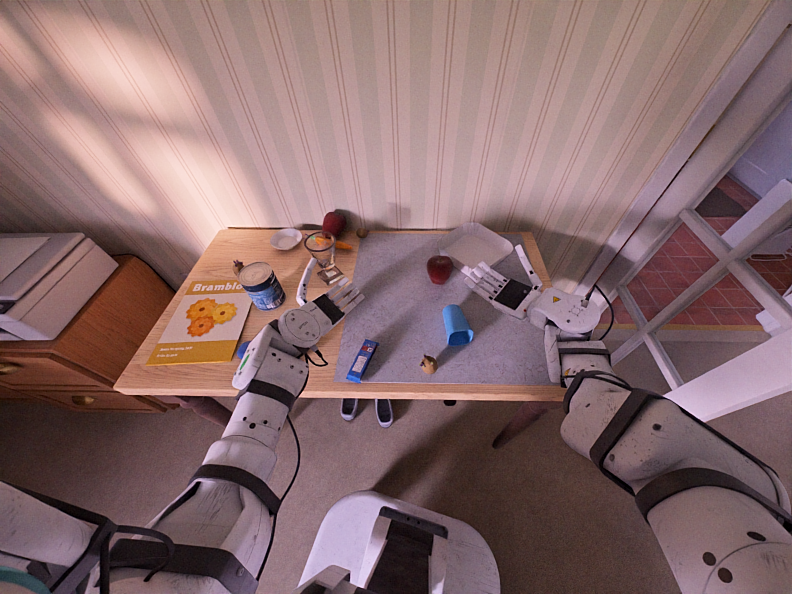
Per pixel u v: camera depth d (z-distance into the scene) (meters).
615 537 1.094
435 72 0.701
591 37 0.647
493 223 1.044
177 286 1.352
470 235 1.028
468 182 0.922
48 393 1.155
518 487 1.194
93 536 0.173
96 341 1.024
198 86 0.732
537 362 0.721
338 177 0.916
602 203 0.973
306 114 0.777
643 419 0.273
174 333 0.776
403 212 1.014
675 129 0.791
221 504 0.349
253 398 0.434
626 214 0.996
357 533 0.808
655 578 1.023
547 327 0.577
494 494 1.179
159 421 1.363
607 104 0.747
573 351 0.523
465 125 0.792
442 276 0.822
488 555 0.779
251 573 0.336
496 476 1.219
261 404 0.432
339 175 0.911
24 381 1.079
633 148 0.832
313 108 0.766
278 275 0.913
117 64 0.699
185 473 1.230
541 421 1.356
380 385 0.688
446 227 1.061
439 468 1.238
